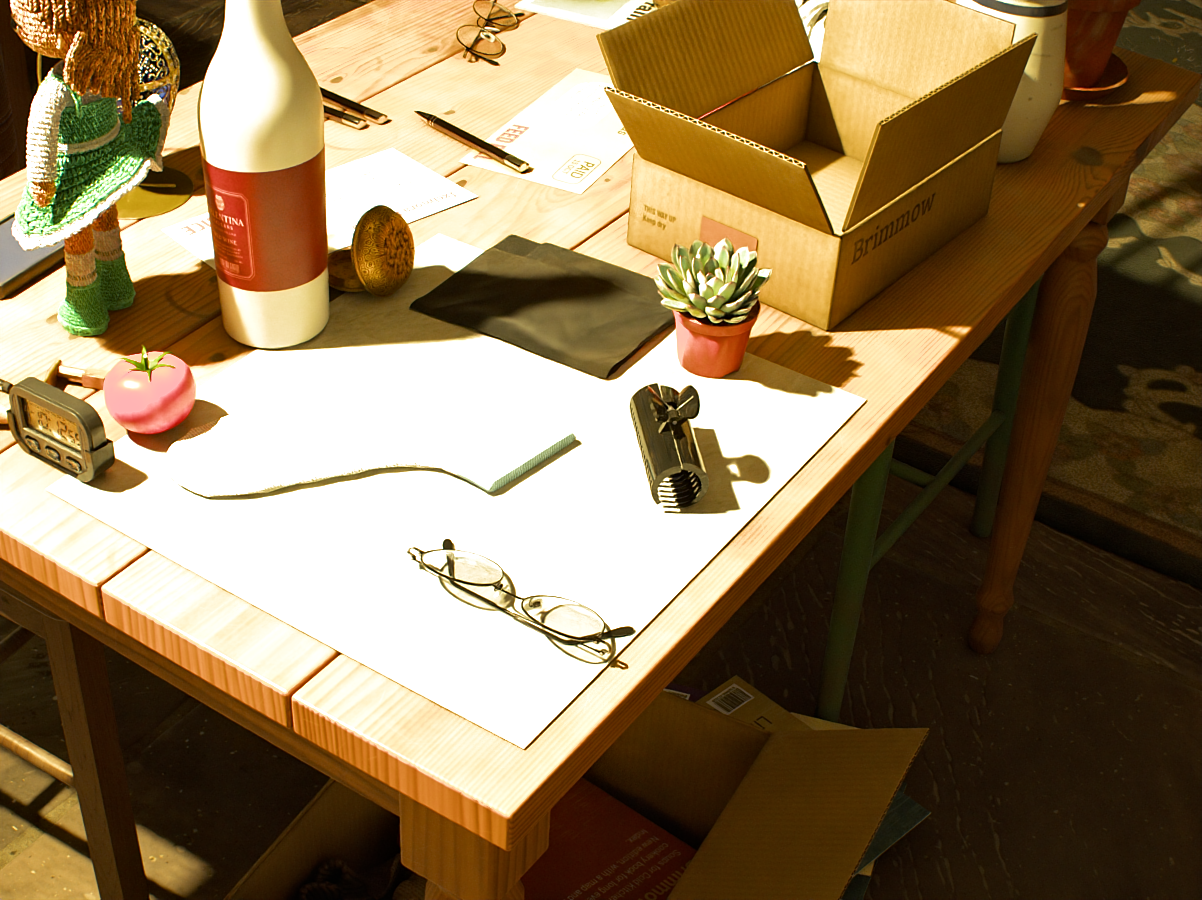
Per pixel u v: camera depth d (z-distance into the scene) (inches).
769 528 41.56
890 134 45.60
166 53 50.38
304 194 44.04
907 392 46.60
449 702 36.18
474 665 37.12
